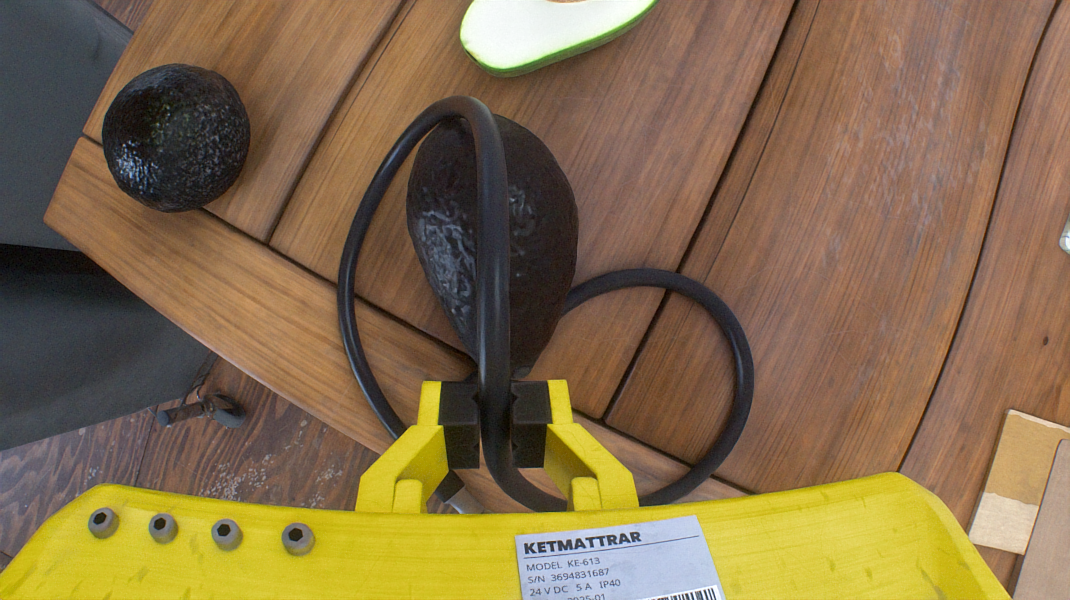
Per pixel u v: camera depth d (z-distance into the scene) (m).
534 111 0.251
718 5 0.253
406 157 0.230
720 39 0.252
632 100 0.251
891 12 0.252
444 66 0.252
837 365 0.245
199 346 0.796
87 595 0.073
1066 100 0.250
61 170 0.351
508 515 0.100
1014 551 0.238
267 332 0.248
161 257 0.249
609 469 0.118
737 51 0.252
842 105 0.250
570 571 0.089
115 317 0.551
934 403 0.245
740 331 0.239
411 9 0.253
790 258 0.247
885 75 0.251
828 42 0.251
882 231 0.248
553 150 0.250
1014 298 0.246
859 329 0.246
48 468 0.990
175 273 0.249
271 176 0.250
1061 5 0.252
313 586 0.083
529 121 0.251
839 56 0.251
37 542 0.079
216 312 0.248
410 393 0.246
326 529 0.093
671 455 0.254
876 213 0.248
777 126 0.250
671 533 0.096
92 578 0.075
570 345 0.247
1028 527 0.238
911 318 0.246
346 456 0.990
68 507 0.086
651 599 0.085
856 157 0.249
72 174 0.252
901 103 0.250
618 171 0.250
